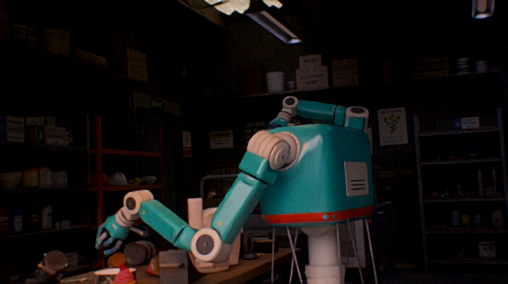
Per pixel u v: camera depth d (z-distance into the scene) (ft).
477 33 24.806
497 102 24.388
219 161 28.195
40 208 17.961
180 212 26.323
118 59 20.803
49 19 18.983
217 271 6.897
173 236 5.861
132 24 23.638
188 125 27.637
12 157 17.040
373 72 25.216
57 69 19.094
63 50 18.054
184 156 26.996
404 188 25.372
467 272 23.532
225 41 28.445
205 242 5.659
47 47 17.928
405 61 25.035
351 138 6.337
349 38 26.506
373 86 25.395
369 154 6.776
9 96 17.109
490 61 24.565
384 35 26.014
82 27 20.558
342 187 5.969
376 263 17.493
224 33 28.483
